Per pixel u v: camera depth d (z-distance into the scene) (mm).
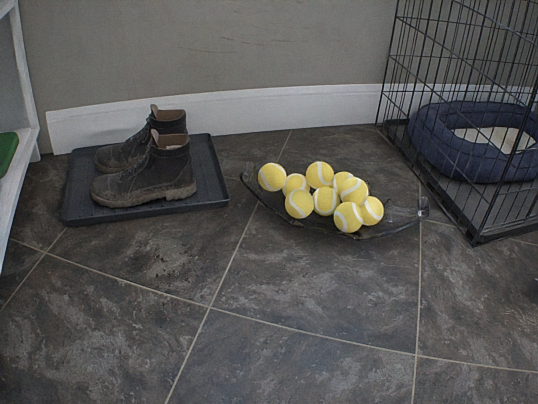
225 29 1138
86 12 994
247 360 741
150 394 669
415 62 1360
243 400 677
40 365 679
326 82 1327
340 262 943
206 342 765
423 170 1203
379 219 992
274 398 684
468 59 1346
